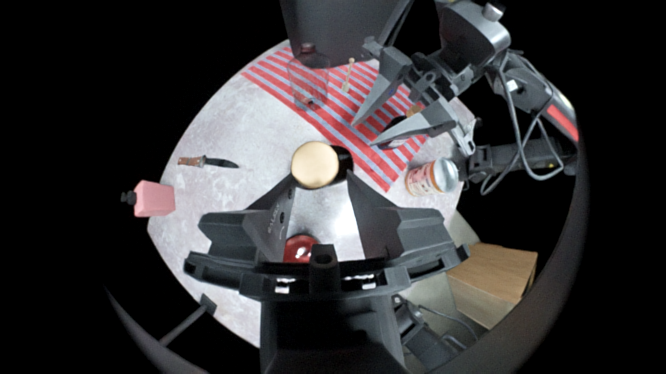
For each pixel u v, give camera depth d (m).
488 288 0.612
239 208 0.283
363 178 0.322
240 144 0.295
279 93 0.316
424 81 0.091
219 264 0.054
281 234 0.091
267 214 0.069
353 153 0.322
